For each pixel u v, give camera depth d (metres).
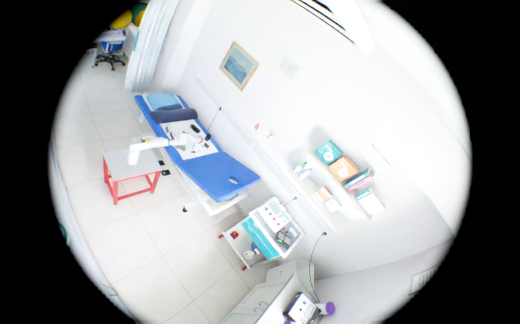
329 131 1.651
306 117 1.744
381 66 1.083
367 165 1.531
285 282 1.647
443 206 1.055
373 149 1.468
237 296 1.972
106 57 3.045
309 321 1.288
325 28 1.207
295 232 1.997
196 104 2.679
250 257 2.139
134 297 1.451
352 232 1.767
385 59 0.908
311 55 1.327
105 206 1.813
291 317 1.267
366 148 1.499
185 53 2.413
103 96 2.647
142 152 1.844
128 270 1.578
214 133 2.608
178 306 1.608
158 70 2.623
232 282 2.051
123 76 3.170
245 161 2.390
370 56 1.102
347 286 1.704
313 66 1.343
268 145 2.099
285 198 2.160
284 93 1.810
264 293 1.703
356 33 0.577
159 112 2.115
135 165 1.715
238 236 2.340
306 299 1.430
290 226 2.016
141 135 2.471
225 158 2.284
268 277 2.259
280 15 1.364
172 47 2.281
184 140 1.577
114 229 1.733
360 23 0.531
